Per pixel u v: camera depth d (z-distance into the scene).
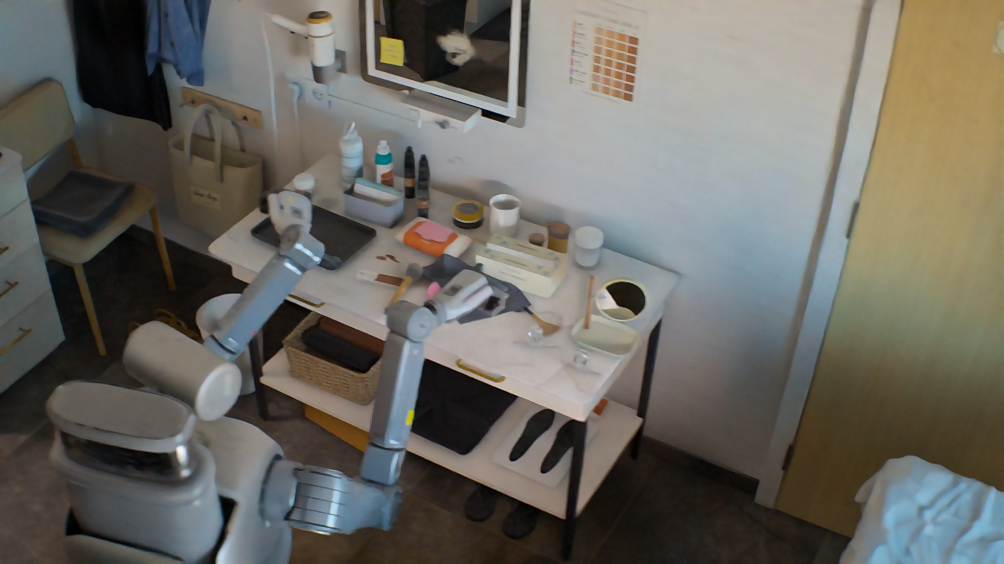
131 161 4.251
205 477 1.830
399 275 3.147
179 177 3.908
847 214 2.772
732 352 3.257
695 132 2.921
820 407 3.148
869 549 2.249
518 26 2.985
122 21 3.729
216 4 3.554
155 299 4.207
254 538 2.077
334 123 3.576
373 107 3.453
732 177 2.937
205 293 4.242
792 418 3.224
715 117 2.865
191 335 4.033
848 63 2.586
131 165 4.265
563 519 3.434
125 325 4.085
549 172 3.245
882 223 2.731
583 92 3.030
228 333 2.644
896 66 2.486
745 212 2.975
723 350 3.270
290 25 3.315
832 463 3.236
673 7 2.752
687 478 3.571
